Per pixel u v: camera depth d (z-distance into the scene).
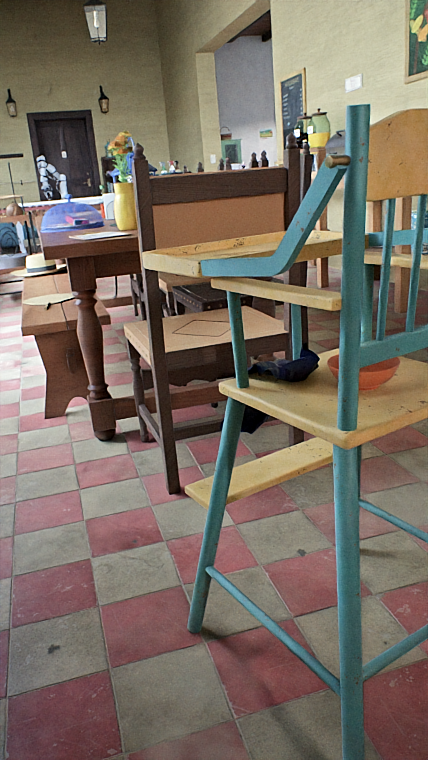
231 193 1.643
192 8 8.722
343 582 0.870
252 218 1.708
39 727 1.095
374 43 4.577
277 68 6.296
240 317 1.012
